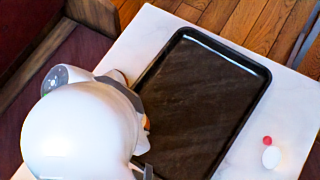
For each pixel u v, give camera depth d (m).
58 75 0.663
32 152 0.326
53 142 0.319
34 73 1.439
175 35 1.100
